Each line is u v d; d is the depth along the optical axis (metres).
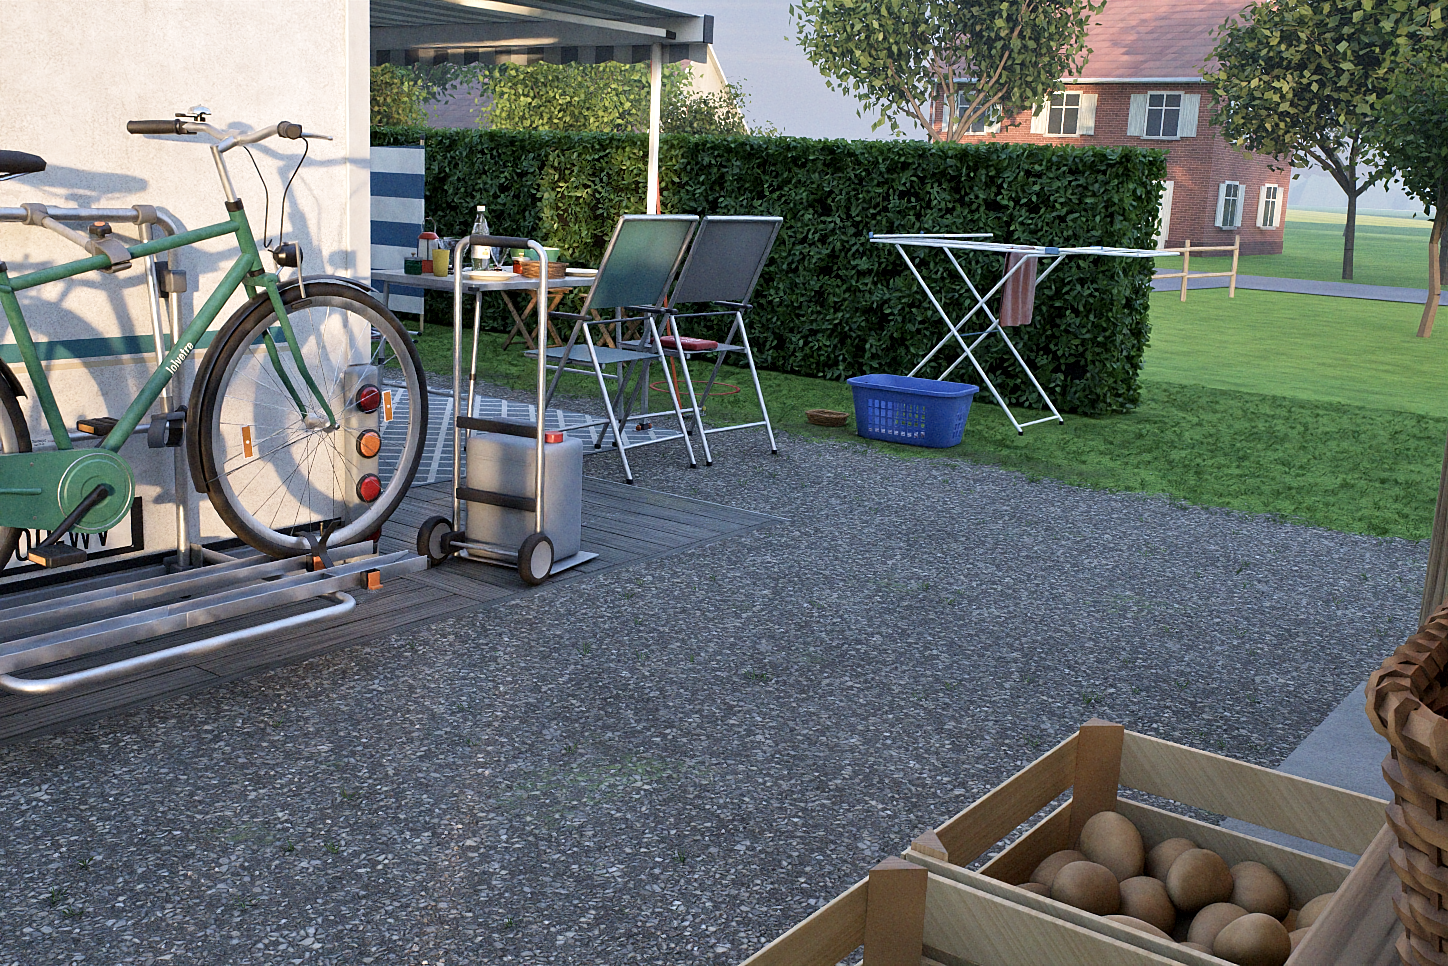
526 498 4.255
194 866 2.460
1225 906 1.145
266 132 3.196
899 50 42.233
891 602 4.198
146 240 3.455
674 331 6.061
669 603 4.087
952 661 3.703
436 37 7.205
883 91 43.280
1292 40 33.638
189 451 3.293
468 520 4.395
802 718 3.264
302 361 3.434
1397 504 5.911
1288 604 4.368
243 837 2.573
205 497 3.774
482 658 3.561
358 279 4.044
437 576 4.249
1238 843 1.249
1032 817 2.806
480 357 9.069
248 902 2.351
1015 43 40.491
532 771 2.910
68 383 3.422
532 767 2.930
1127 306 7.772
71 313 3.400
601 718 3.208
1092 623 4.085
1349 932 0.444
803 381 8.675
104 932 2.241
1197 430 7.544
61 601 3.135
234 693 3.254
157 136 3.504
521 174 10.151
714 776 2.928
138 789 2.745
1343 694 3.593
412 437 3.815
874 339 8.550
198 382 3.277
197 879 2.417
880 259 8.507
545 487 4.267
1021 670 3.659
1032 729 3.263
